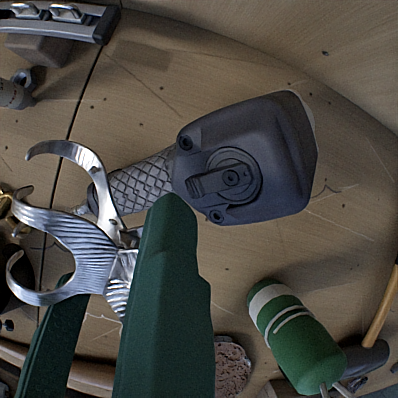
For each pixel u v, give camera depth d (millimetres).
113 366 311
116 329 315
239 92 282
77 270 97
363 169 320
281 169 117
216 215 160
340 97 297
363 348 338
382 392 1516
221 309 327
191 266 77
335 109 299
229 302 327
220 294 323
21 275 254
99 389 333
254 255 319
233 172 127
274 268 326
